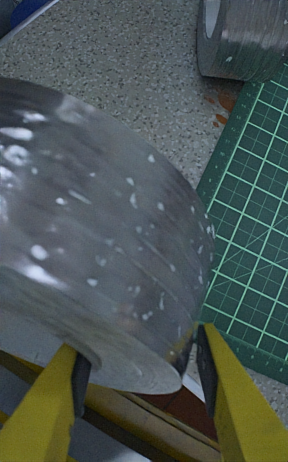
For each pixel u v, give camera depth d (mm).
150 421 741
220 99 317
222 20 227
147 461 632
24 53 316
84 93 311
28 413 88
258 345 274
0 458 73
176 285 101
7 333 165
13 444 77
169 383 119
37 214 80
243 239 290
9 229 76
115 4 333
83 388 116
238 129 309
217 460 730
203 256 116
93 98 310
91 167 90
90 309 79
